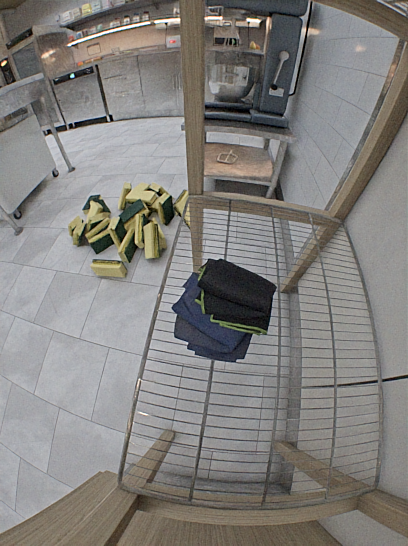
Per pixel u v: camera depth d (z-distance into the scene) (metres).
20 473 0.395
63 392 0.602
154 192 0.992
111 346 0.709
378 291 0.298
